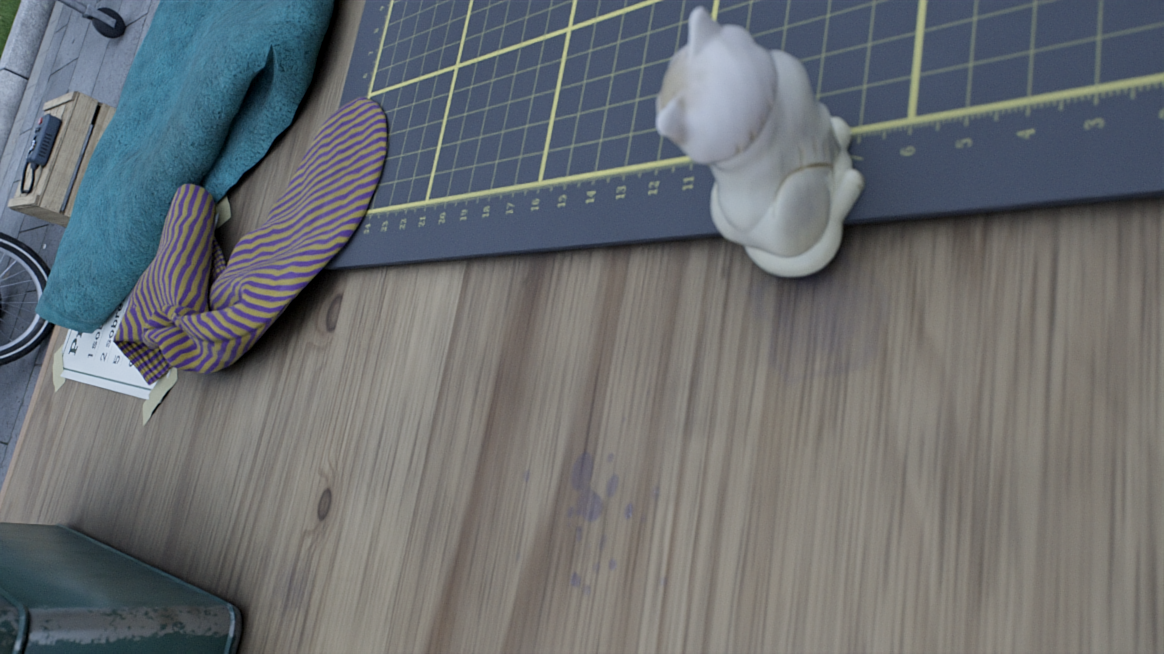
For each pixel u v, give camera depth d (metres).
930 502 0.132
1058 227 0.131
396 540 0.214
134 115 0.394
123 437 0.348
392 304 0.246
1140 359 0.119
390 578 0.212
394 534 0.216
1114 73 0.128
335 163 0.281
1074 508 0.119
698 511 0.158
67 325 0.393
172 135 0.333
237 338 0.273
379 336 0.246
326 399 0.255
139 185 0.349
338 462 0.241
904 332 0.142
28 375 2.792
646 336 0.179
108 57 3.264
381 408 0.235
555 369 0.194
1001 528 0.124
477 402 0.209
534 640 0.176
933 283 0.141
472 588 0.192
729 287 0.168
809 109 0.130
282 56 0.302
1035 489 0.123
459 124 0.243
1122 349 0.120
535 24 0.232
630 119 0.196
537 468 0.189
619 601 0.164
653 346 0.177
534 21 0.232
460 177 0.235
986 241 0.137
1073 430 0.122
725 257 0.171
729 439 0.158
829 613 0.137
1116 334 0.121
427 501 0.211
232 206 0.342
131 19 3.197
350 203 0.267
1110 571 0.114
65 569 0.263
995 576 0.123
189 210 0.328
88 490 0.356
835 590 0.137
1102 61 0.130
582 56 0.214
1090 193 0.126
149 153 0.365
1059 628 0.116
